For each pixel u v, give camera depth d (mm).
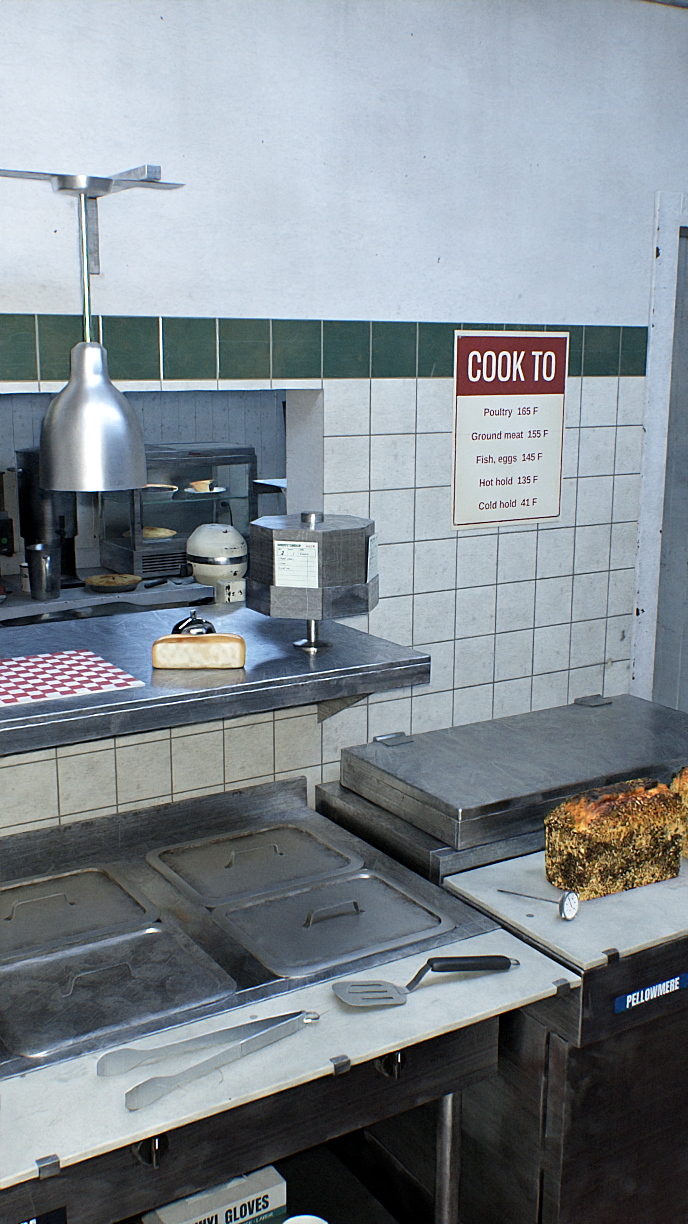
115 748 2193
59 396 1794
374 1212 2246
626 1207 1999
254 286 2175
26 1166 1342
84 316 1795
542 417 2576
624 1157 1973
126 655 2064
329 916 1939
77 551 5423
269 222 2168
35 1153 1364
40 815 2140
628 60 2530
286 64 2131
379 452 2378
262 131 2130
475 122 2359
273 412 5835
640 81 2556
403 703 2520
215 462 5203
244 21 2077
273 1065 1535
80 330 2023
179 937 1858
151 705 1814
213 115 2078
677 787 2172
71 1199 1586
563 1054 1860
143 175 1766
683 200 2664
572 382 2606
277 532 2004
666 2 2538
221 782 2323
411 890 2024
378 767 2304
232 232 2134
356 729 2469
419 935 1868
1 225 1926
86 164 1980
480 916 1943
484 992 1712
